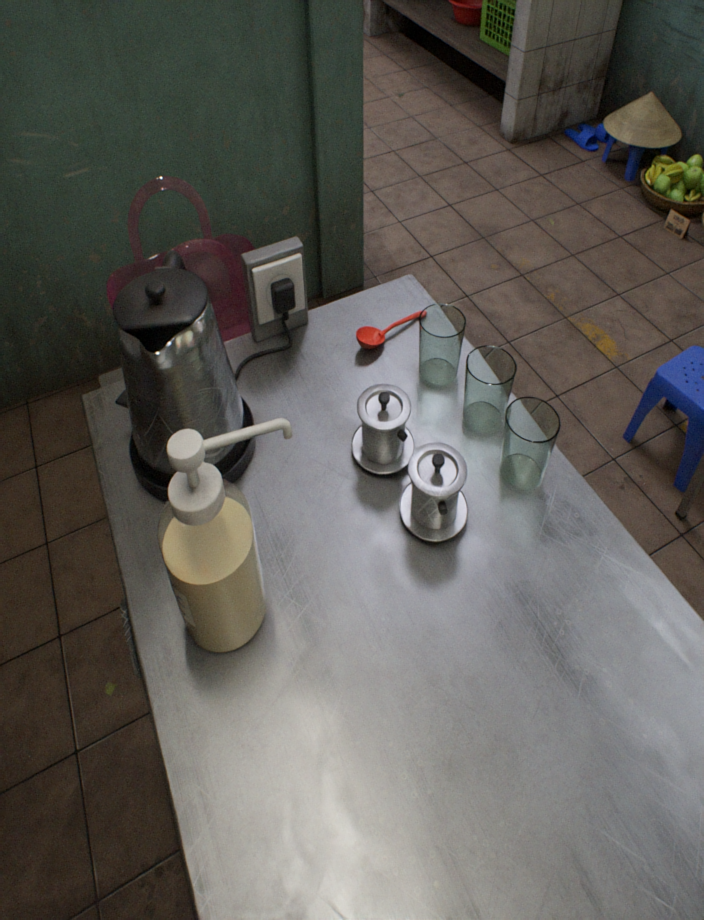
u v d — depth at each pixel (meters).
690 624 0.705
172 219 2.141
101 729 1.523
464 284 2.653
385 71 4.164
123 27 1.766
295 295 0.991
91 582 1.778
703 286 2.632
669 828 0.579
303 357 0.995
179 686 0.667
